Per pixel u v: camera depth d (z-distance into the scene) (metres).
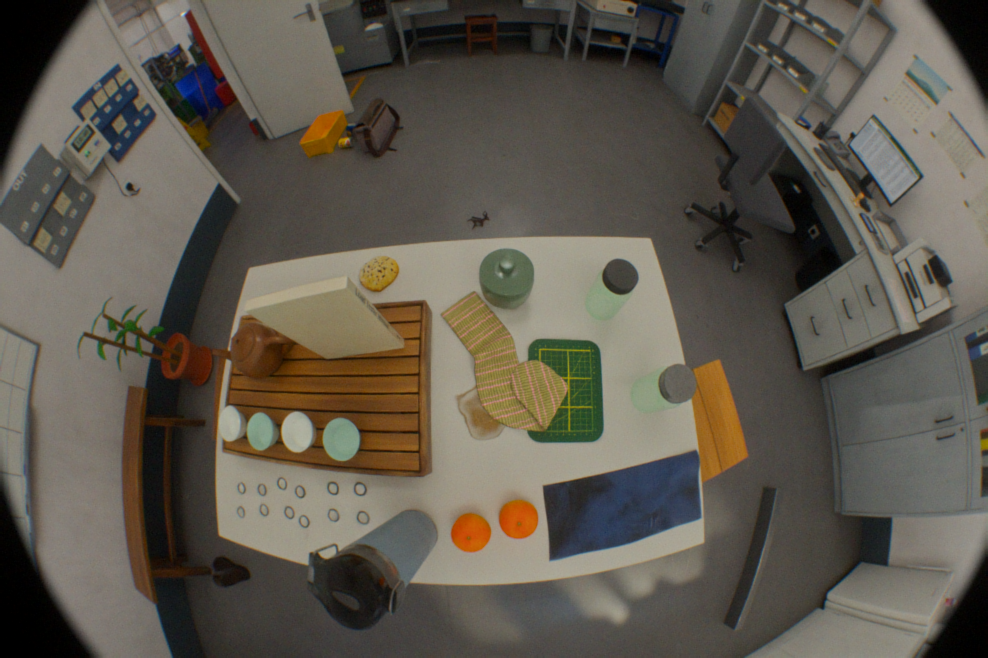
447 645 0.814
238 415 0.387
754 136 0.862
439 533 0.413
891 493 0.564
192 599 0.671
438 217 1.556
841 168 0.875
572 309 0.557
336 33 1.871
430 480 0.445
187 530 0.851
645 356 0.526
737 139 0.979
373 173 1.704
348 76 2.395
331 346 0.417
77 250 0.421
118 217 0.654
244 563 0.854
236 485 0.409
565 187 1.656
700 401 0.777
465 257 0.594
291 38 1.213
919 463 0.442
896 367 0.684
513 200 1.606
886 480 0.622
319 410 0.471
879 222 0.770
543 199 1.614
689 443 0.467
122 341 0.673
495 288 0.489
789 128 1.002
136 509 0.524
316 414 0.432
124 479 0.559
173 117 0.834
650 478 0.445
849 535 0.841
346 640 0.776
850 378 0.996
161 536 0.704
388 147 1.802
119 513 0.490
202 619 0.629
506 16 2.365
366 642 0.785
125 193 0.664
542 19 2.404
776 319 1.380
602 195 1.643
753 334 1.342
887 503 0.568
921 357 0.529
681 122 2.074
